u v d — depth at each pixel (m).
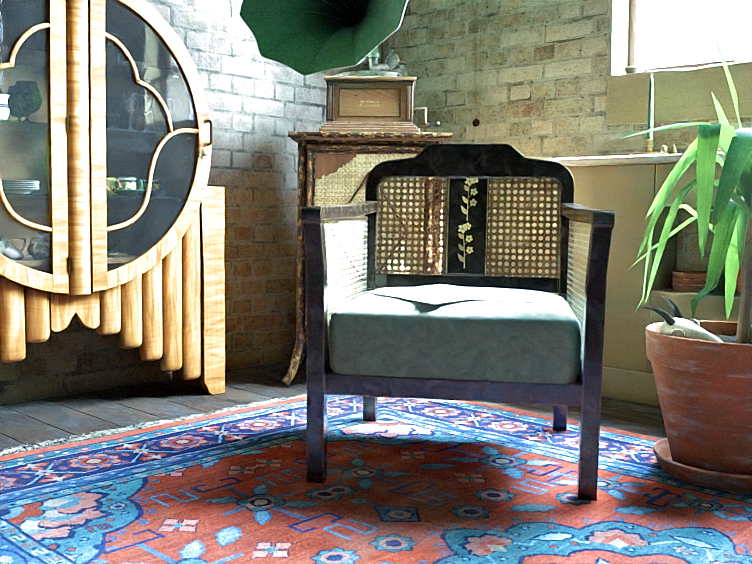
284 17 3.080
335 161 3.124
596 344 1.882
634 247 2.959
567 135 3.356
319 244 1.961
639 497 1.939
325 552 1.605
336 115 3.134
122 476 2.045
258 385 3.192
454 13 3.708
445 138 3.074
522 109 3.491
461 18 3.683
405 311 1.969
